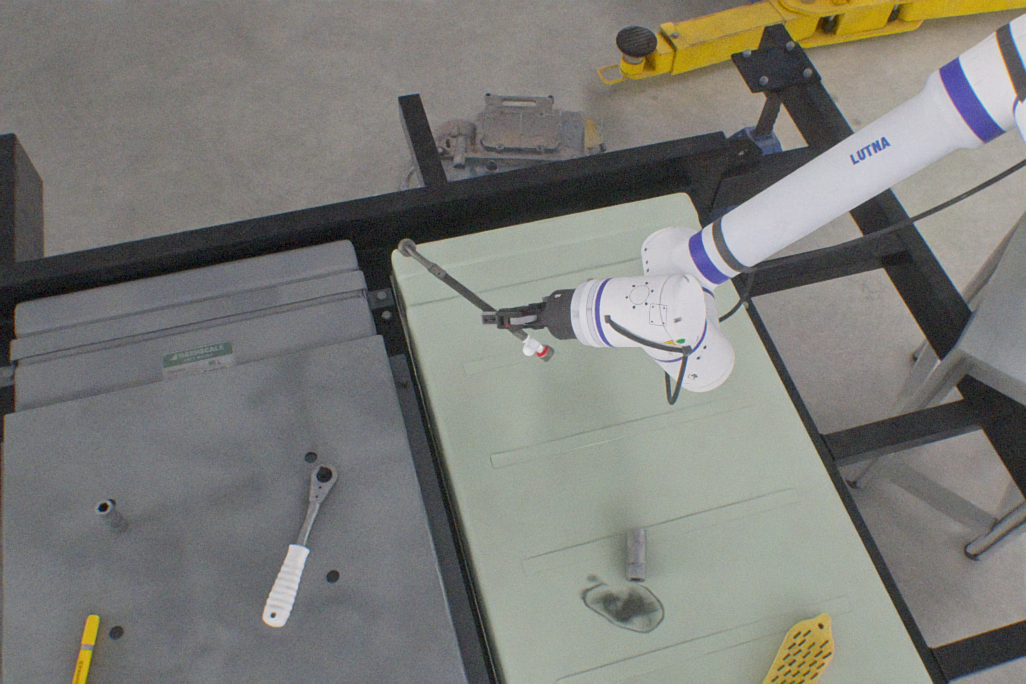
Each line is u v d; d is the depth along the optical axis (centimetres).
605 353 160.3
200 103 267.1
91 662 128.7
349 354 157.2
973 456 216.8
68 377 153.5
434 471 154.9
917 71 289.2
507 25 291.9
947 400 224.8
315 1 293.8
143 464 144.9
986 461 216.3
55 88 267.6
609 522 143.6
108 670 128.2
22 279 160.7
